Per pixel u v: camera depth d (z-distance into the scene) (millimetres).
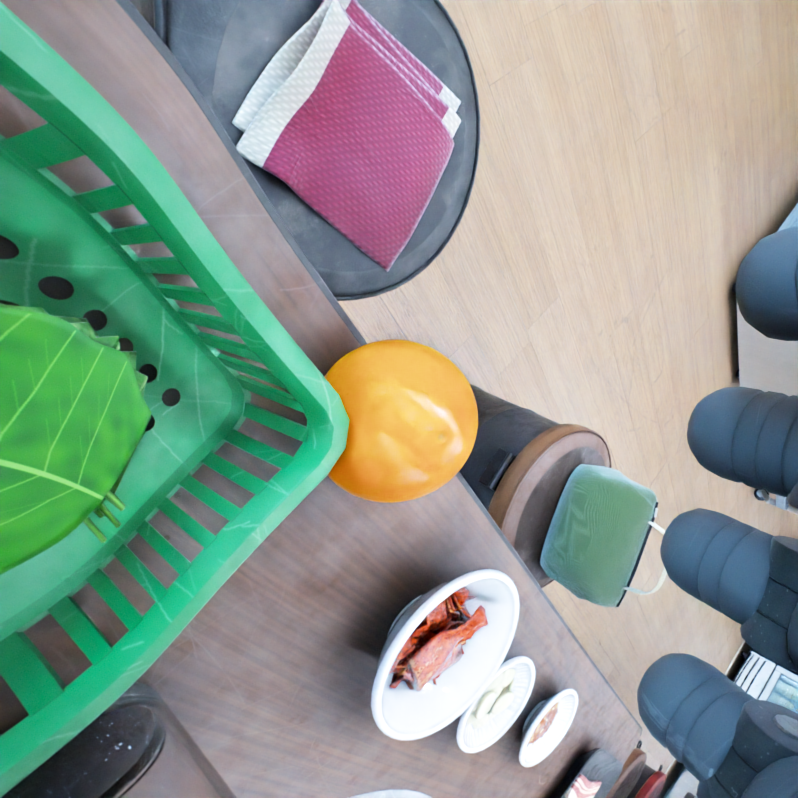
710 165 1940
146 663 185
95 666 181
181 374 215
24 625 193
